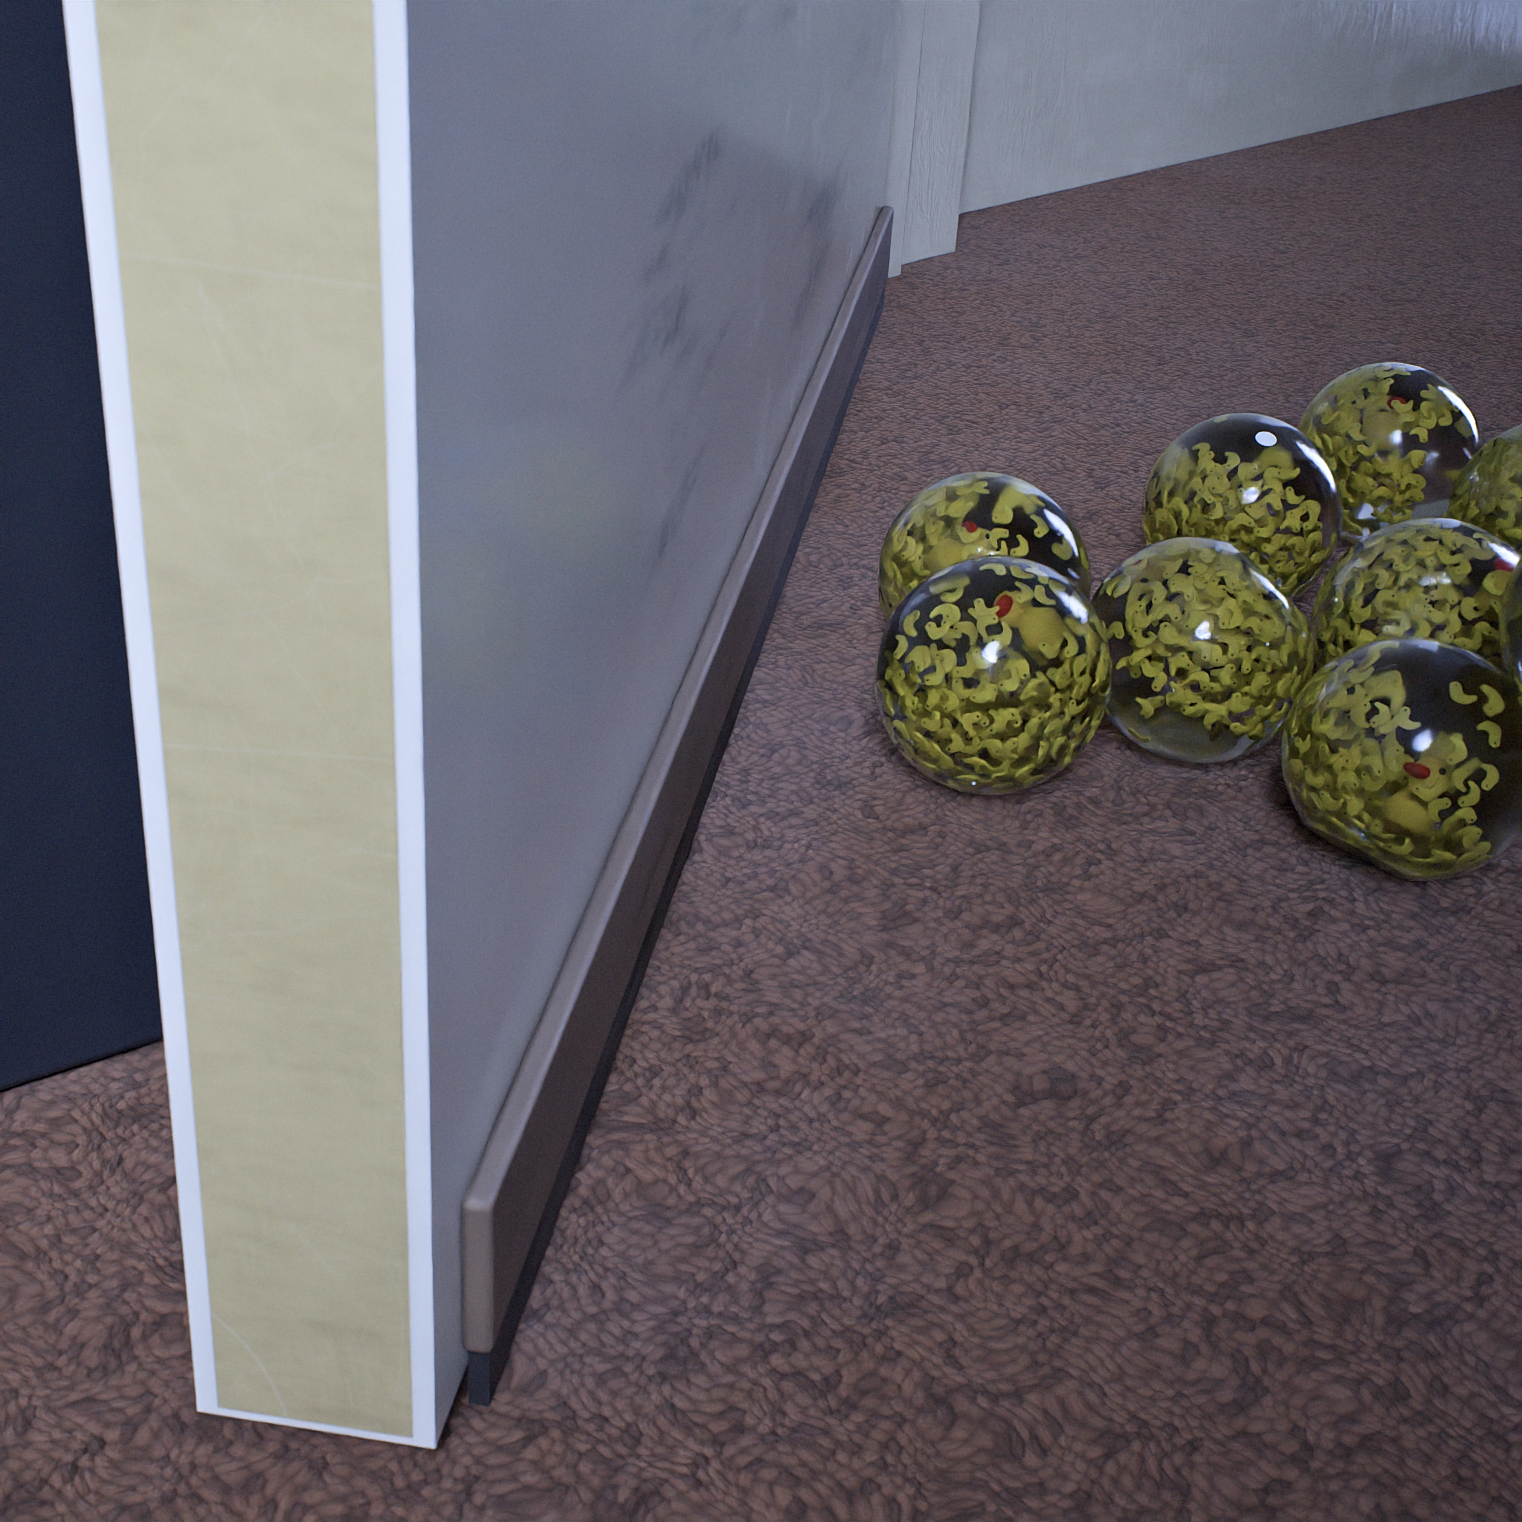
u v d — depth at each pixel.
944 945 0.545
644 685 0.499
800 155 0.672
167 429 0.290
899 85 1.043
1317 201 1.298
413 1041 0.335
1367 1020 0.527
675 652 0.540
